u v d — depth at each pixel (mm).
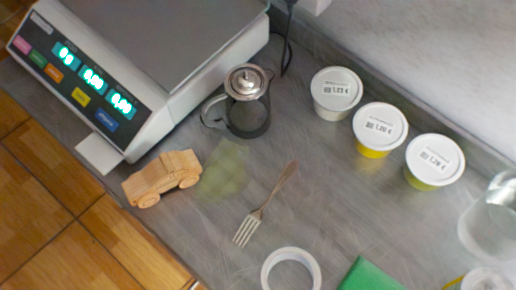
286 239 849
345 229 855
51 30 939
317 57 1001
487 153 839
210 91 951
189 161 861
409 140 926
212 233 856
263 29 956
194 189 892
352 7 856
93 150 890
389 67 899
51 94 982
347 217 864
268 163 911
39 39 947
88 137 901
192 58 875
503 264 827
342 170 902
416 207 870
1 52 2079
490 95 775
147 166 845
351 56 925
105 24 910
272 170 905
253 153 920
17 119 1943
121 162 917
